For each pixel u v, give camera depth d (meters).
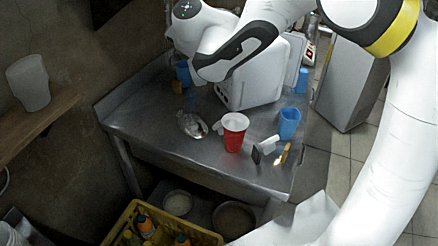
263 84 0.803
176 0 1.031
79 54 0.633
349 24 0.206
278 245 0.594
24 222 0.494
